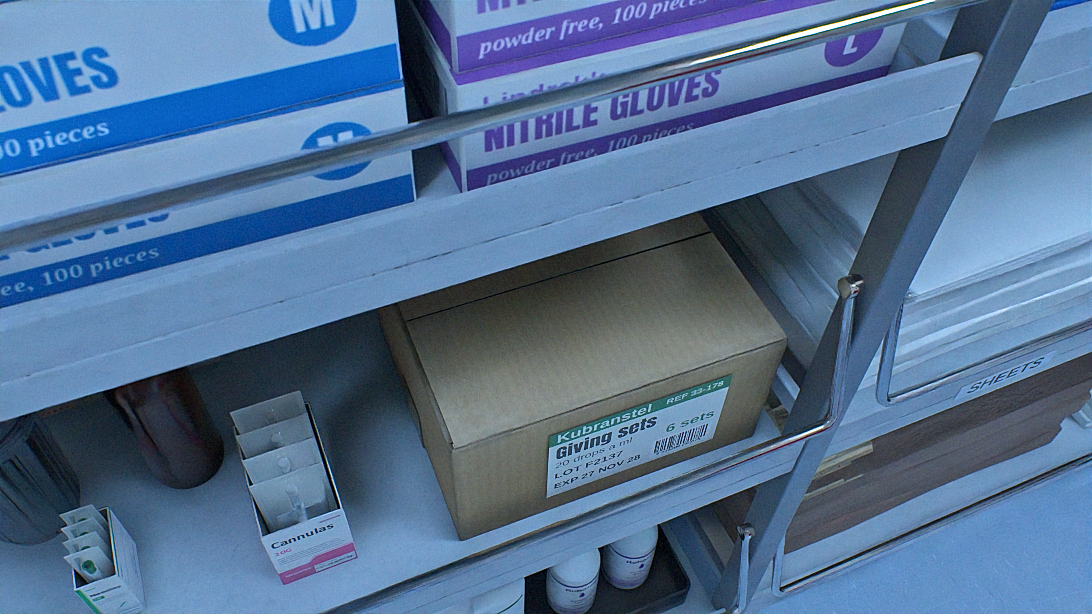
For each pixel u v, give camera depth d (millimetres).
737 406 748
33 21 316
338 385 833
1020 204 762
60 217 303
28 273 389
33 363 373
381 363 850
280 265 388
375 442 797
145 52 340
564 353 678
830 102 454
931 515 1179
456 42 386
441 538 742
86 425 802
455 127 339
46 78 332
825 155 485
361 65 381
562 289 717
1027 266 780
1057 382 1076
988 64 480
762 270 910
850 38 462
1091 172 790
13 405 385
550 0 388
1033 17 466
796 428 782
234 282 384
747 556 946
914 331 781
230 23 345
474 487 679
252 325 407
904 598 1233
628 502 661
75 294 405
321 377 839
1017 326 890
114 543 669
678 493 745
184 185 314
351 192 424
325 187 416
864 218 758
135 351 391
